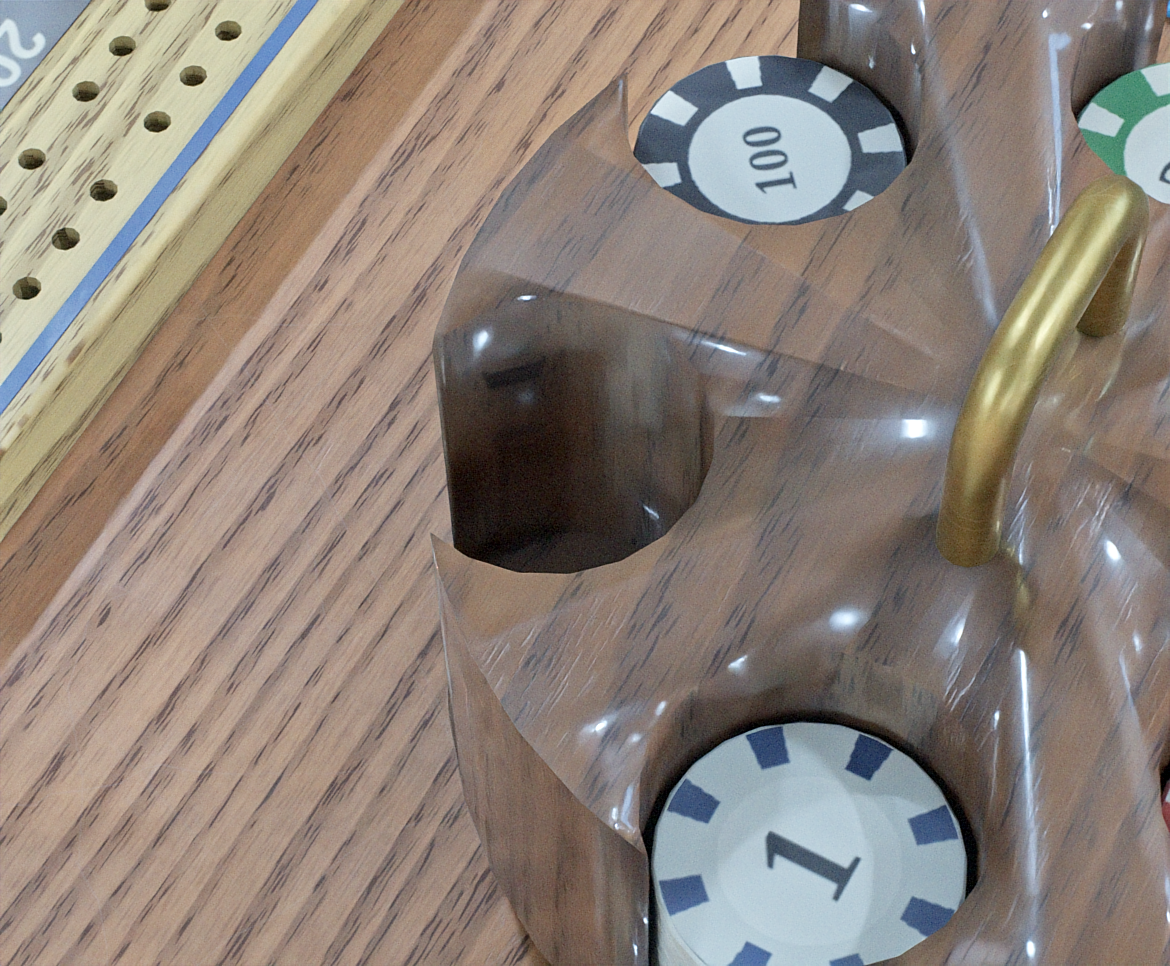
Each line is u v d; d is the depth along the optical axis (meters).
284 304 0.486
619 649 0.362
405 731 0.443
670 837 0.365
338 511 0.464
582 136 0.405
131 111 0.484
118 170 0.477
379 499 0.465
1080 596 0.364
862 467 0.375
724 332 0.387
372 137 0.504
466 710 0.385
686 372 0.387
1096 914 0.342
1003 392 0.344
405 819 0.435
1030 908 0.342
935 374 0.383
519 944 0.424
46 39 0.492
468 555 0.435
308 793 0.438
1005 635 0.362
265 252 0.492
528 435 0.417
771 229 0.396
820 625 0.363
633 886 0.357
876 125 0.420
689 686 0.359
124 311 0.467
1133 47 0.428
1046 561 0.367
